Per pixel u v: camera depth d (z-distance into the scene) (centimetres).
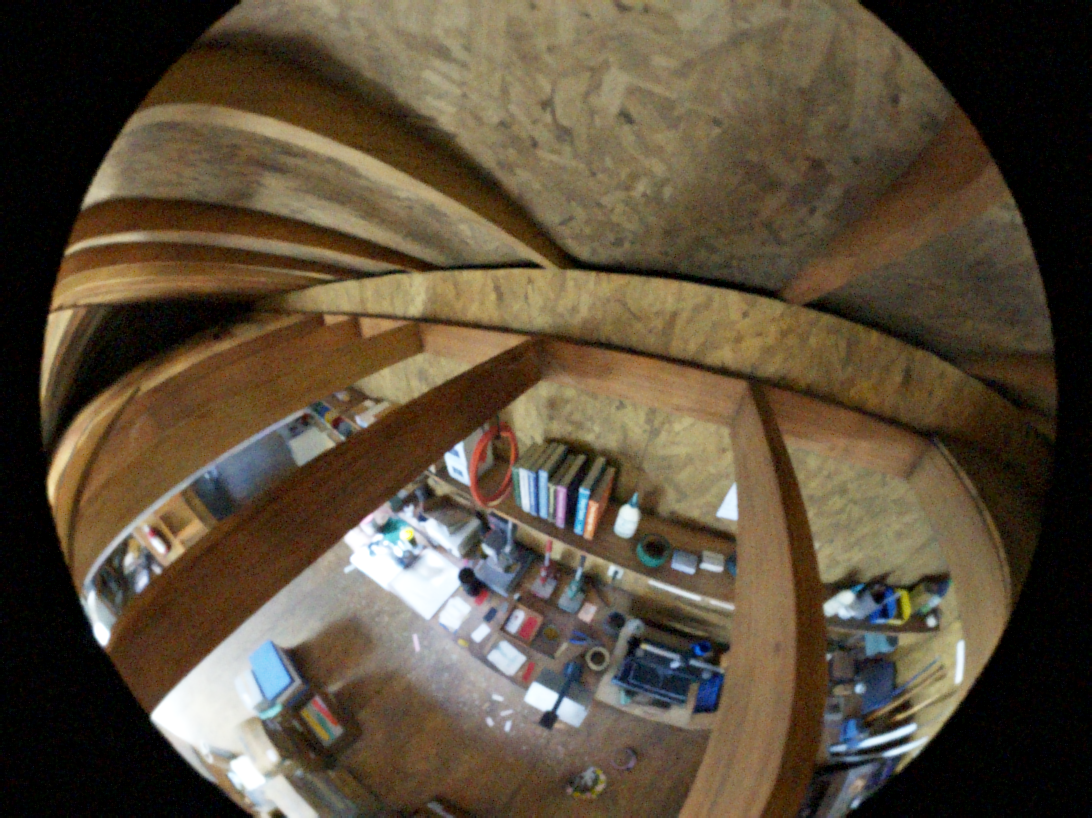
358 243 68.4
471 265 95.2
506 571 132.0
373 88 15.2
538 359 80.5
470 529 151.4
